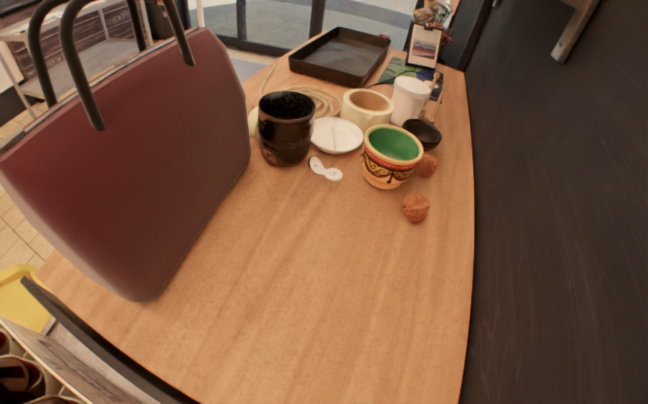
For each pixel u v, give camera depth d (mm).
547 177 248
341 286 313
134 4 192
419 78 730
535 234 241
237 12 2422
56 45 1721
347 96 496
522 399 166
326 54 740
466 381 254
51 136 140
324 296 303
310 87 574
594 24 196
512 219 299
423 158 426
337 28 849
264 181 399
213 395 222
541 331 182
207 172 296
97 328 236
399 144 427
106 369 293
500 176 371
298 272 317
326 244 346
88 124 161
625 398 89
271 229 349
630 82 145
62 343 296
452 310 307
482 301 300
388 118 490
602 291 136
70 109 153
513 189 319
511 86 412
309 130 370
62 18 113
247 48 2715
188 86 238
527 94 342
